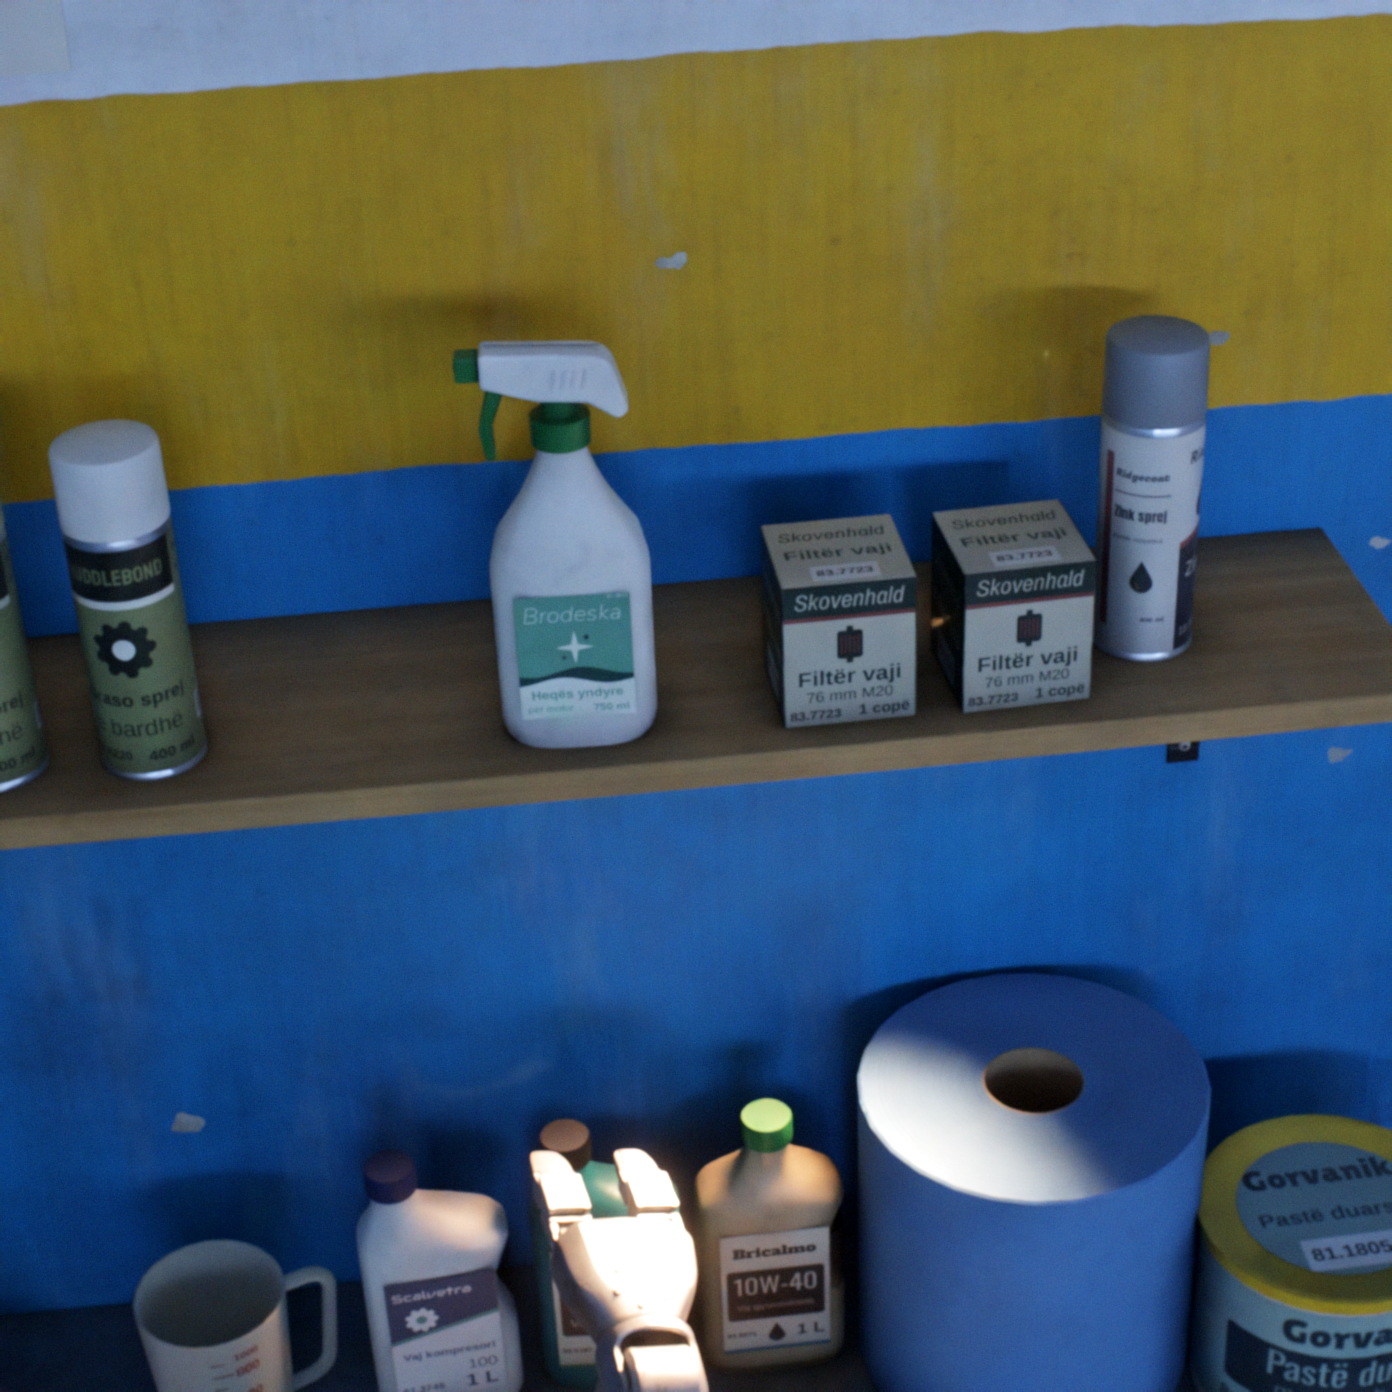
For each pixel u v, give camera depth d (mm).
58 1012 1800
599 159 1542
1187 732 1529
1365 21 1556
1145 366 1483
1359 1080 1982
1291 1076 1971
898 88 1542
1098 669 1571
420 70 1501
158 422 1590
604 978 1842
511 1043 1861
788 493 1668
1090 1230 1668
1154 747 1802
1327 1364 1709
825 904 1834
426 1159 1906
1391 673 1555
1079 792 1813
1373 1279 1695
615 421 1628
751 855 1805
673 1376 1430
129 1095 1844
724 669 1587
